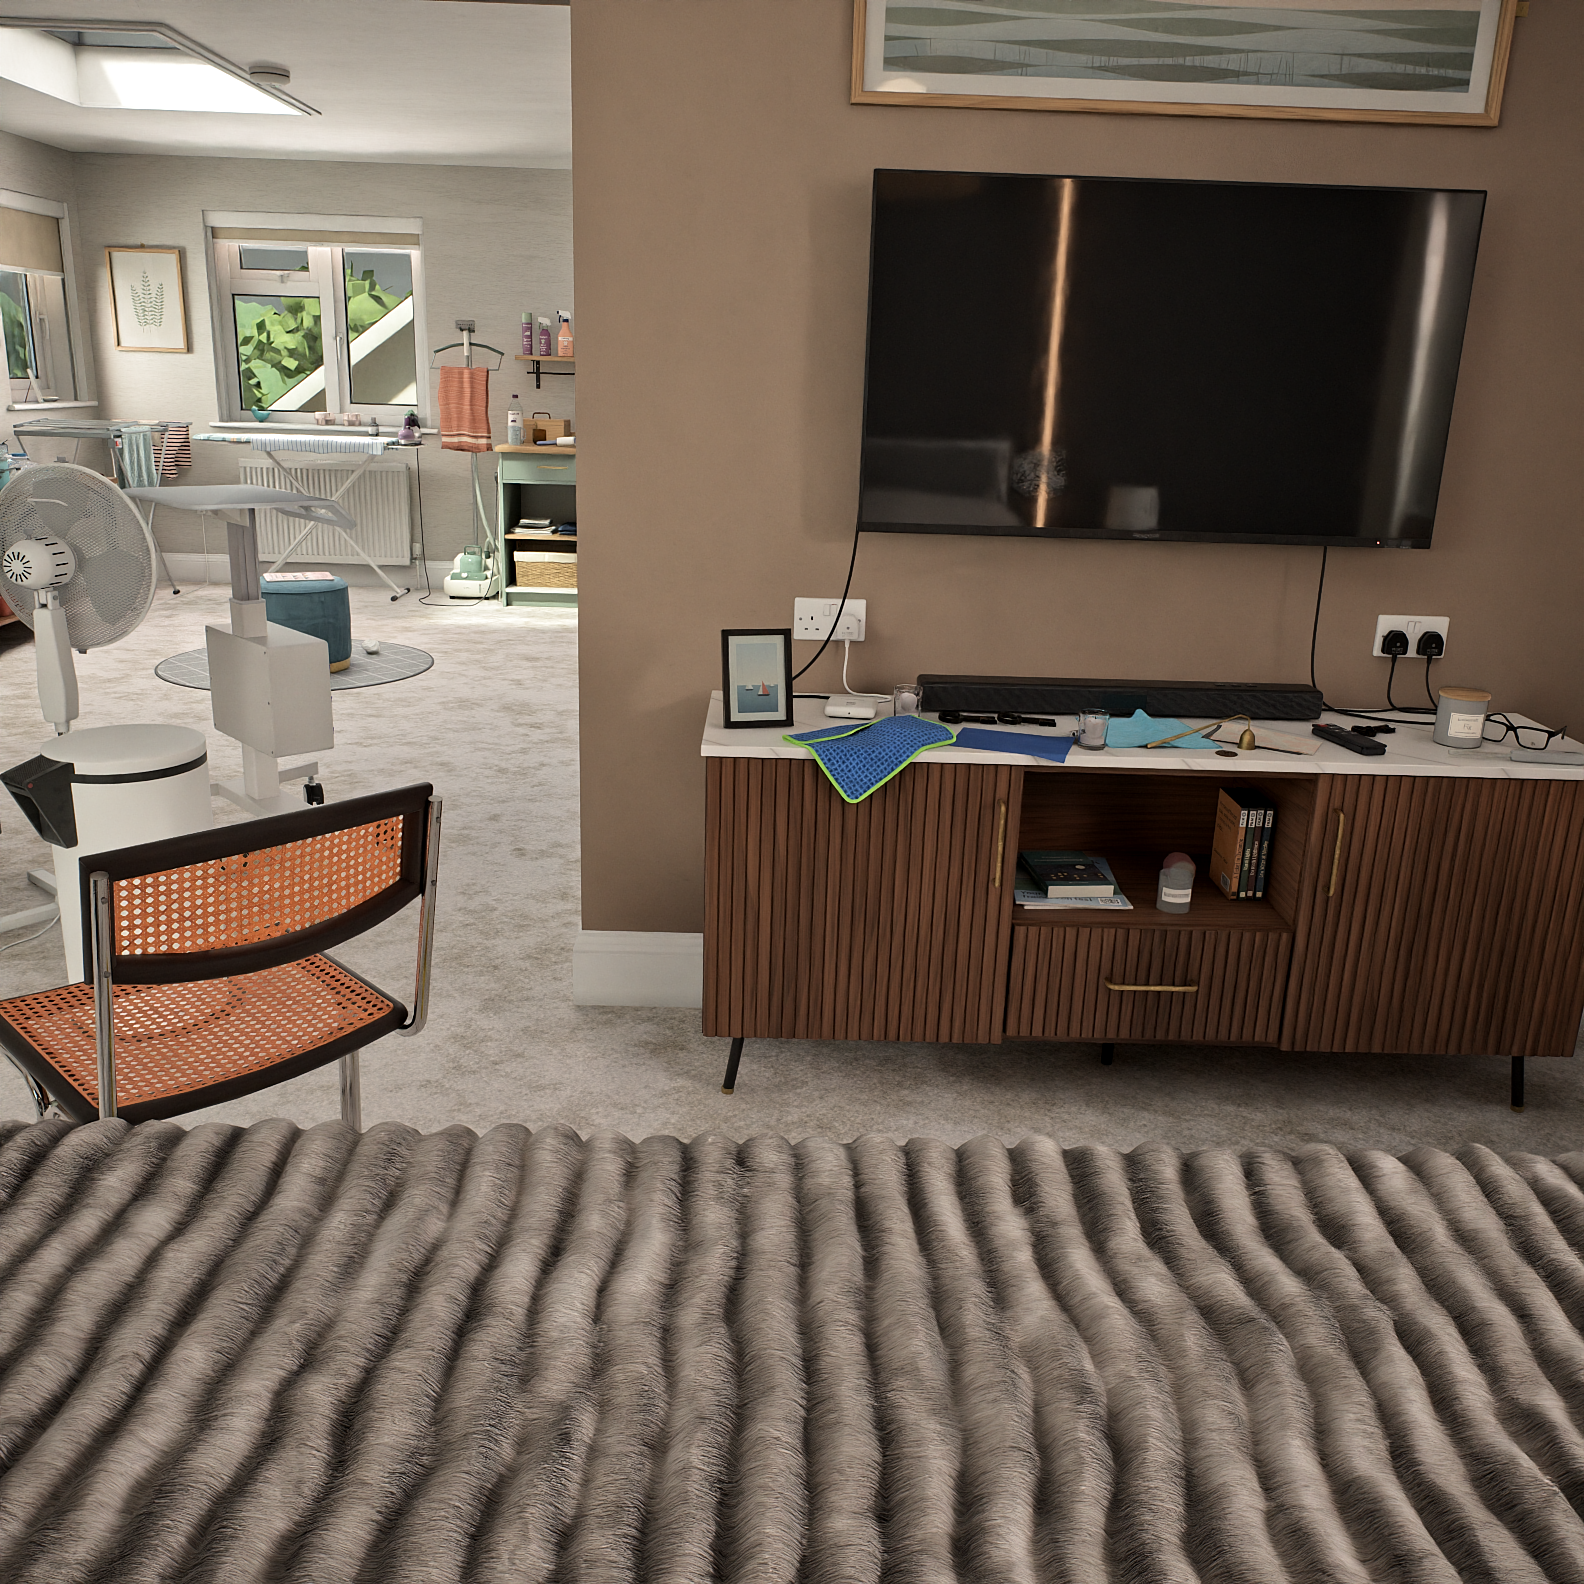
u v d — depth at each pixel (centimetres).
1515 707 293.7
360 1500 79.2
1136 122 260.8
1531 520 282.6
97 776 269.5
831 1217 105.9
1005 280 257.3
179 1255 99.9
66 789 269.9
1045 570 284.5
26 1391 86.0
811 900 255.4
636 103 259.0
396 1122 117.8
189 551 850.3
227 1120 257.9
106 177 790.2
